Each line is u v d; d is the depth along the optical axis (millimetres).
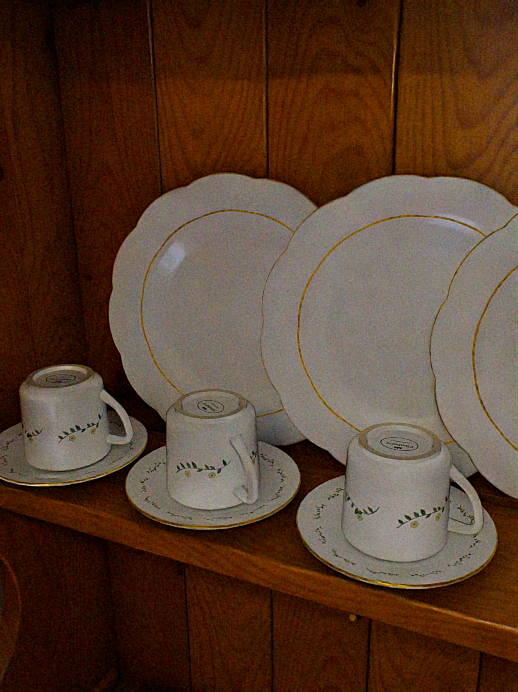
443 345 431
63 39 527
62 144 556
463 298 422
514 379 433
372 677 594
